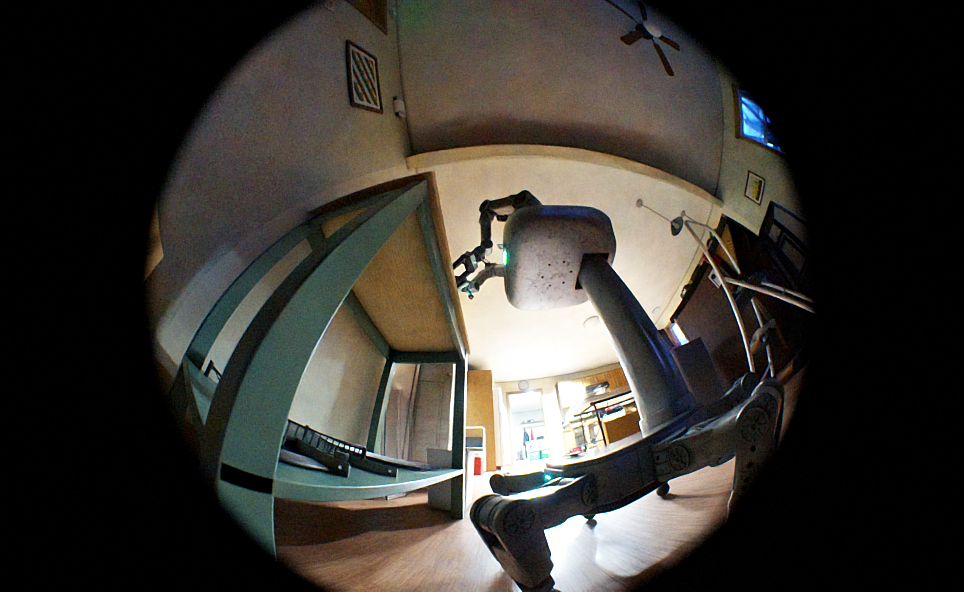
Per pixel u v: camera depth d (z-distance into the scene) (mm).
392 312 830
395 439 854
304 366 102
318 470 94
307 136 375
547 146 1351
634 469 131
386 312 830
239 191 179
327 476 92
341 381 637
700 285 702
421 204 450
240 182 171
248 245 257
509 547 64
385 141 1015
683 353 626
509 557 58
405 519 306
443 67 930
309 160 435
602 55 599
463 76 1021
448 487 560
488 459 2494
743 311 331
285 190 364
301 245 487
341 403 597
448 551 152
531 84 1061
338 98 435
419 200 412
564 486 139
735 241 463
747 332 285
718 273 358
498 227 2175
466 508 496
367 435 691
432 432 1164
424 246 615
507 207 868
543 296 790
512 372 4727
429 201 514
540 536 77
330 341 622
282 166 316
